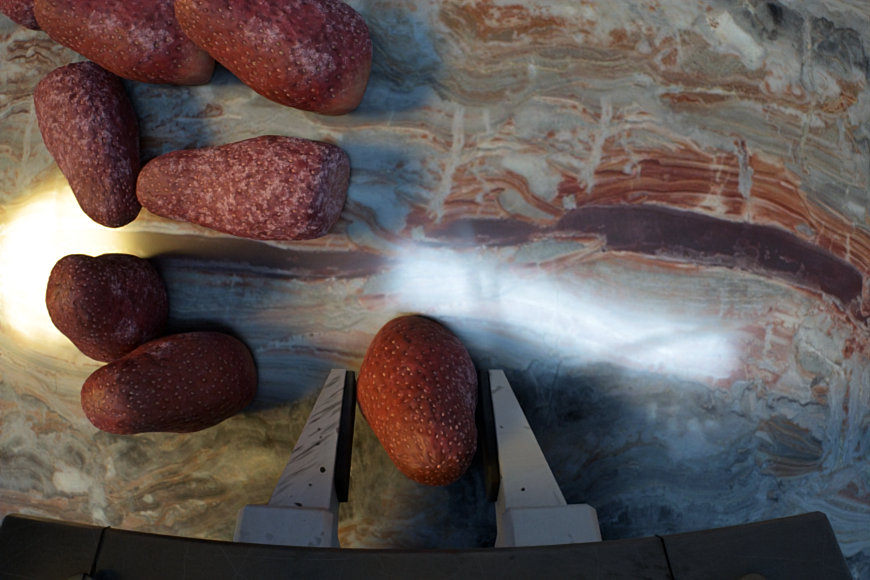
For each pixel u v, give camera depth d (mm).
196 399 127
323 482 111
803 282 152
